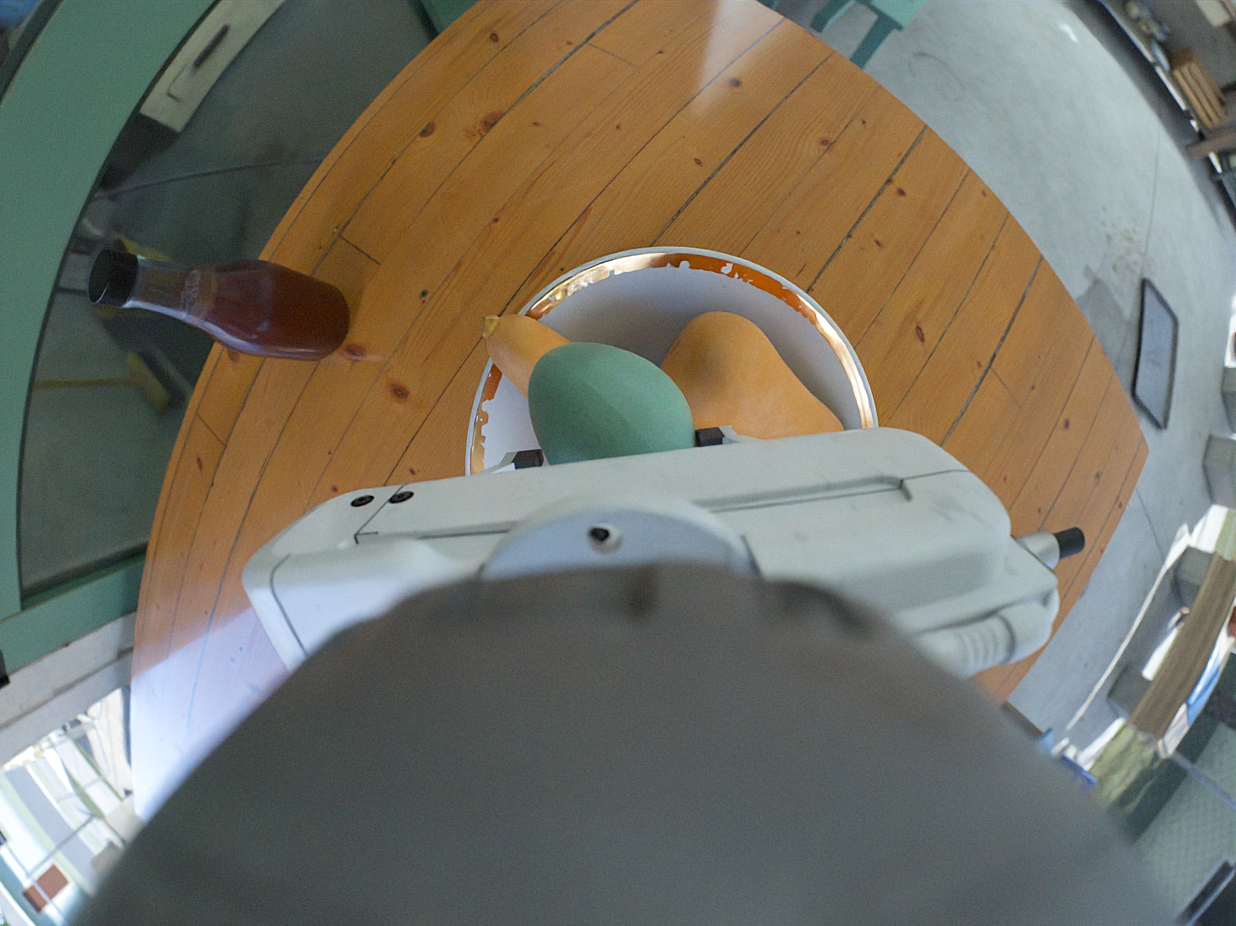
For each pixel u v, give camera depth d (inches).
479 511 4.68
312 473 13.23
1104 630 46.93
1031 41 32.94
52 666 10.02
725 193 11.83
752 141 11.53
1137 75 29.69
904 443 4.82
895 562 3.03
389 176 11.83
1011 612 2.70
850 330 12.31
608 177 11.83
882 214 11.72
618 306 10.61
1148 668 48.45
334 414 12.95
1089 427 12.40
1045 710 48.97
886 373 12.46
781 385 9.28
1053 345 12.04
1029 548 3.37
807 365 10.68
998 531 3.03
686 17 10.77
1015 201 38.70
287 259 12.22
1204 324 38.08
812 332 10.10
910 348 12.32
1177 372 40.19
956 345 12.24
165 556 13.94
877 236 11.84
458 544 4.28
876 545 3.16
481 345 12.60
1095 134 34.99
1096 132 34.88
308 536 4.35
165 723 15.56
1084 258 39.05
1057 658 47.52
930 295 12.04
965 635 2.68
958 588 3.10
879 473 4.25
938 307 12.09
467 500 4.97
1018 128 36.70
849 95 11.07
